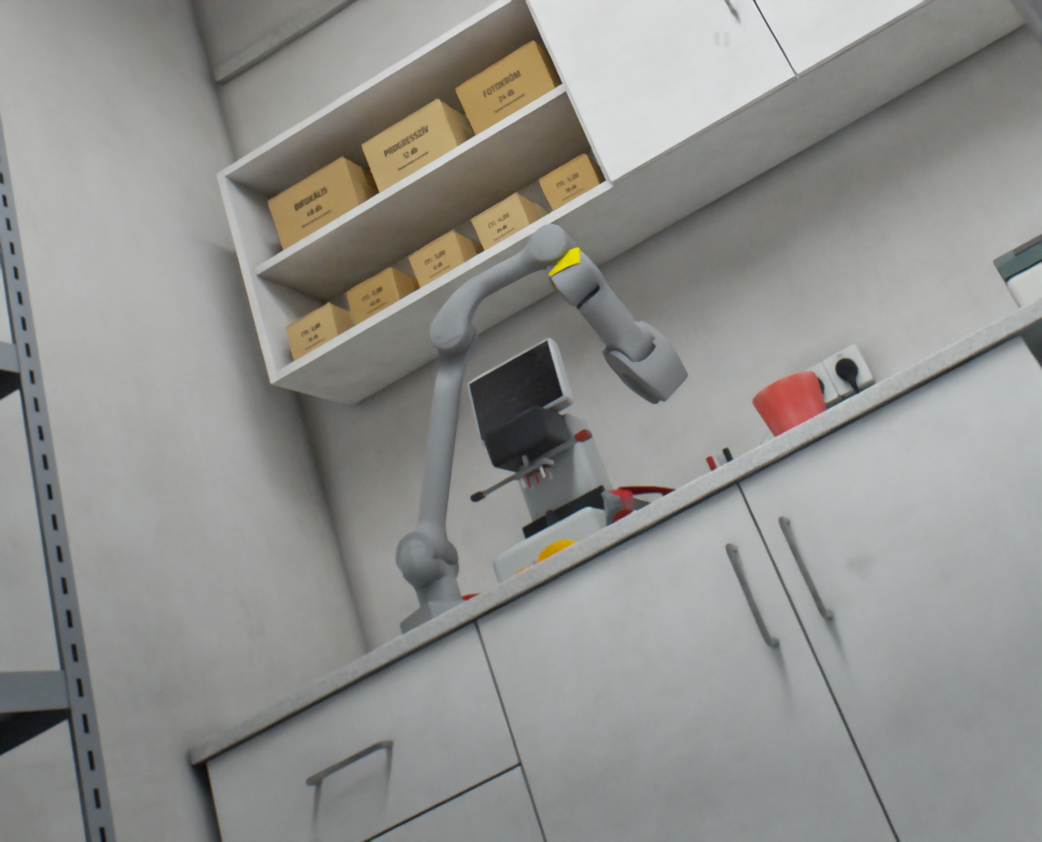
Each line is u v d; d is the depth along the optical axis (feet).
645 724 5.933
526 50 8.999
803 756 5.631
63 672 4.850
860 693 5.640
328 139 9.564
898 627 5.682
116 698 6.507
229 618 7.600
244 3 11.426
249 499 8.405
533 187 9.499
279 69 10.971
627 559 6.255
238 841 6.465
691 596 6.073
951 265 8.165
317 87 10.733
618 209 8.466
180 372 8.481
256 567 8.087
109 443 7.489
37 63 8.935
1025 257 6.549
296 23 10.988
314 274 9.374
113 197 8.881
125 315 8.283
